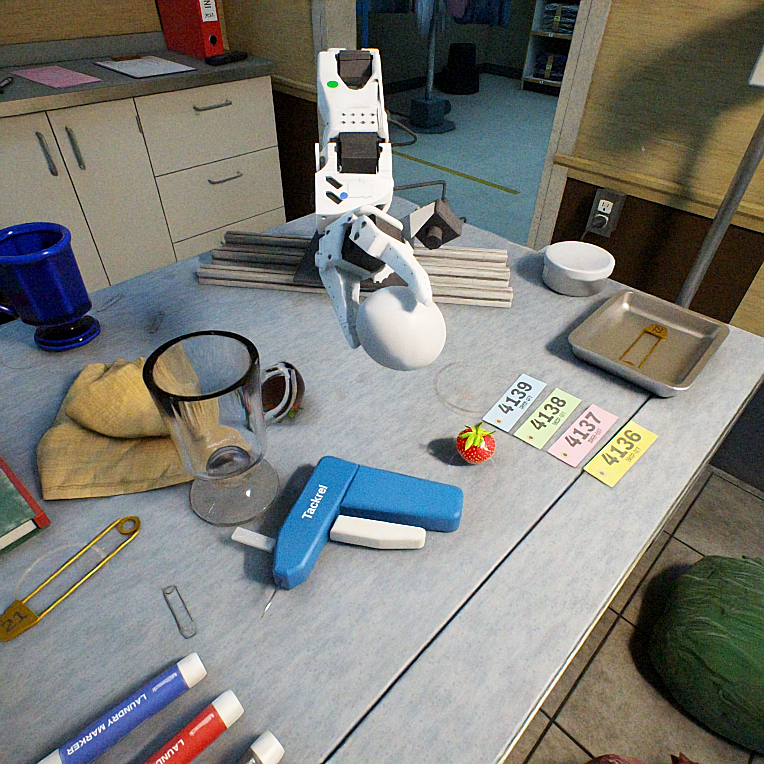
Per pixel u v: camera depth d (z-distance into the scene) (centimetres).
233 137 198.5
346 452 48.0
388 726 31.7
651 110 124.9
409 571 39.2
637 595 134.7
